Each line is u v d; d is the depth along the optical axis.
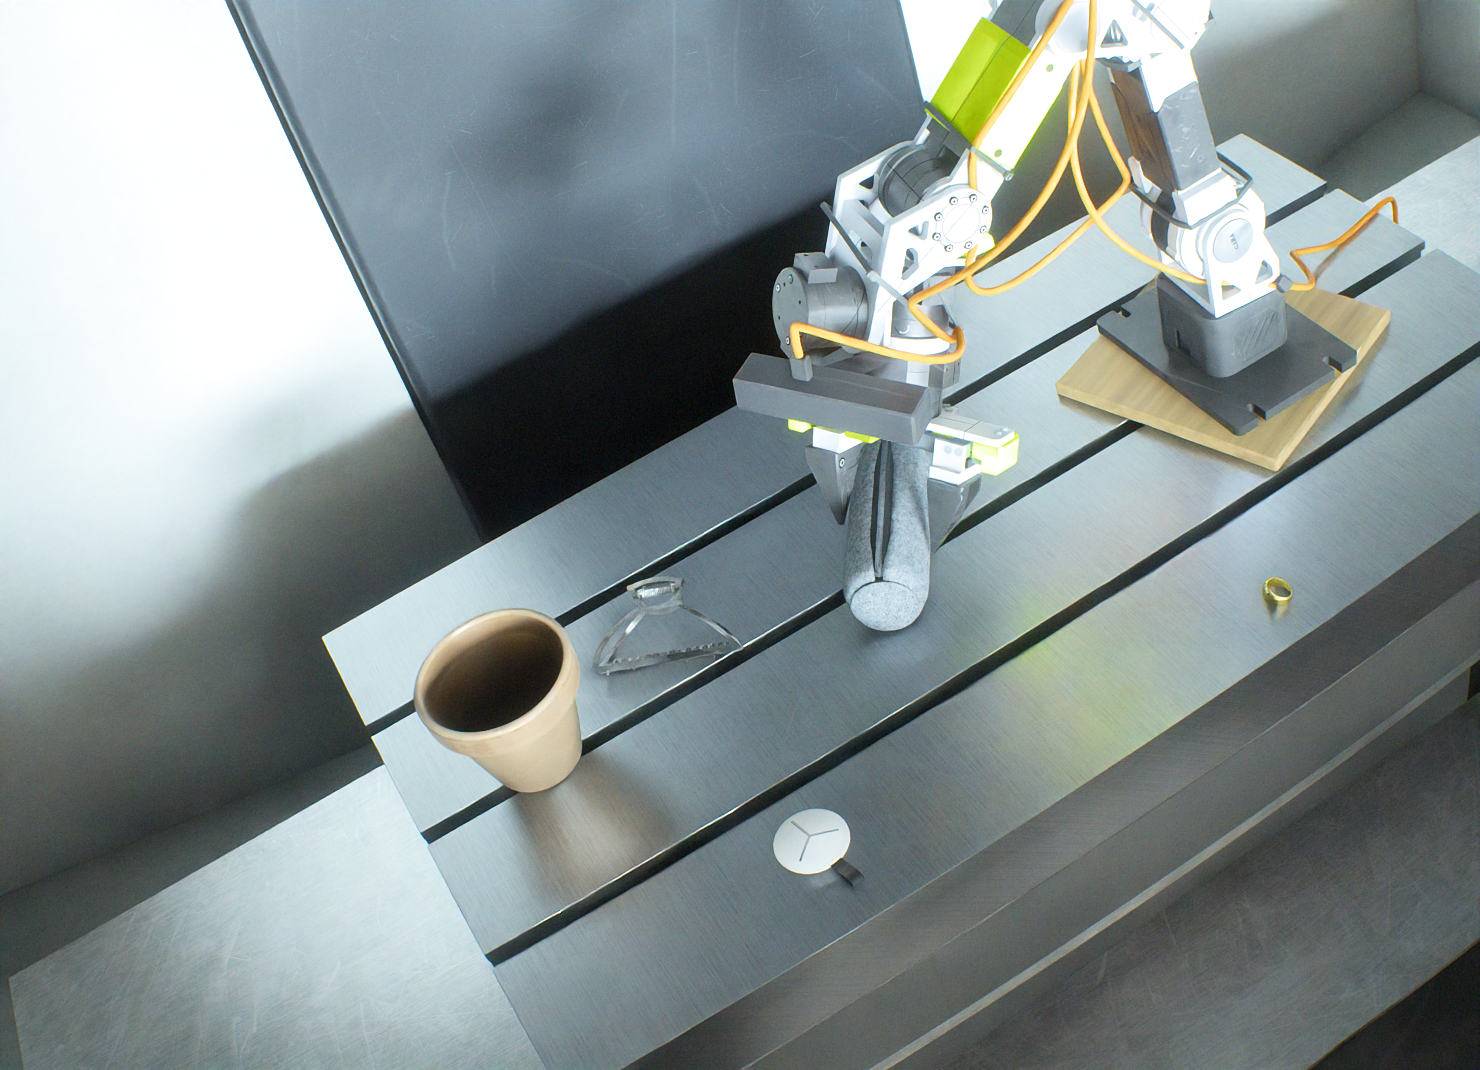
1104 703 1.118
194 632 1.650
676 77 1.550
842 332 1.130
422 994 1.226
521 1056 1.182
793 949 1.042
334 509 1.655
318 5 1.346
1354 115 2.050
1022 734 1.118
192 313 1.468
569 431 1.714
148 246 1.412
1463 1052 1.184
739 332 1.749
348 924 1.299
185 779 1.741
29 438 1.449
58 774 1.656
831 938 1.042
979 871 1.074
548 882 1.126
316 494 1.635
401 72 1.417
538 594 1.329
